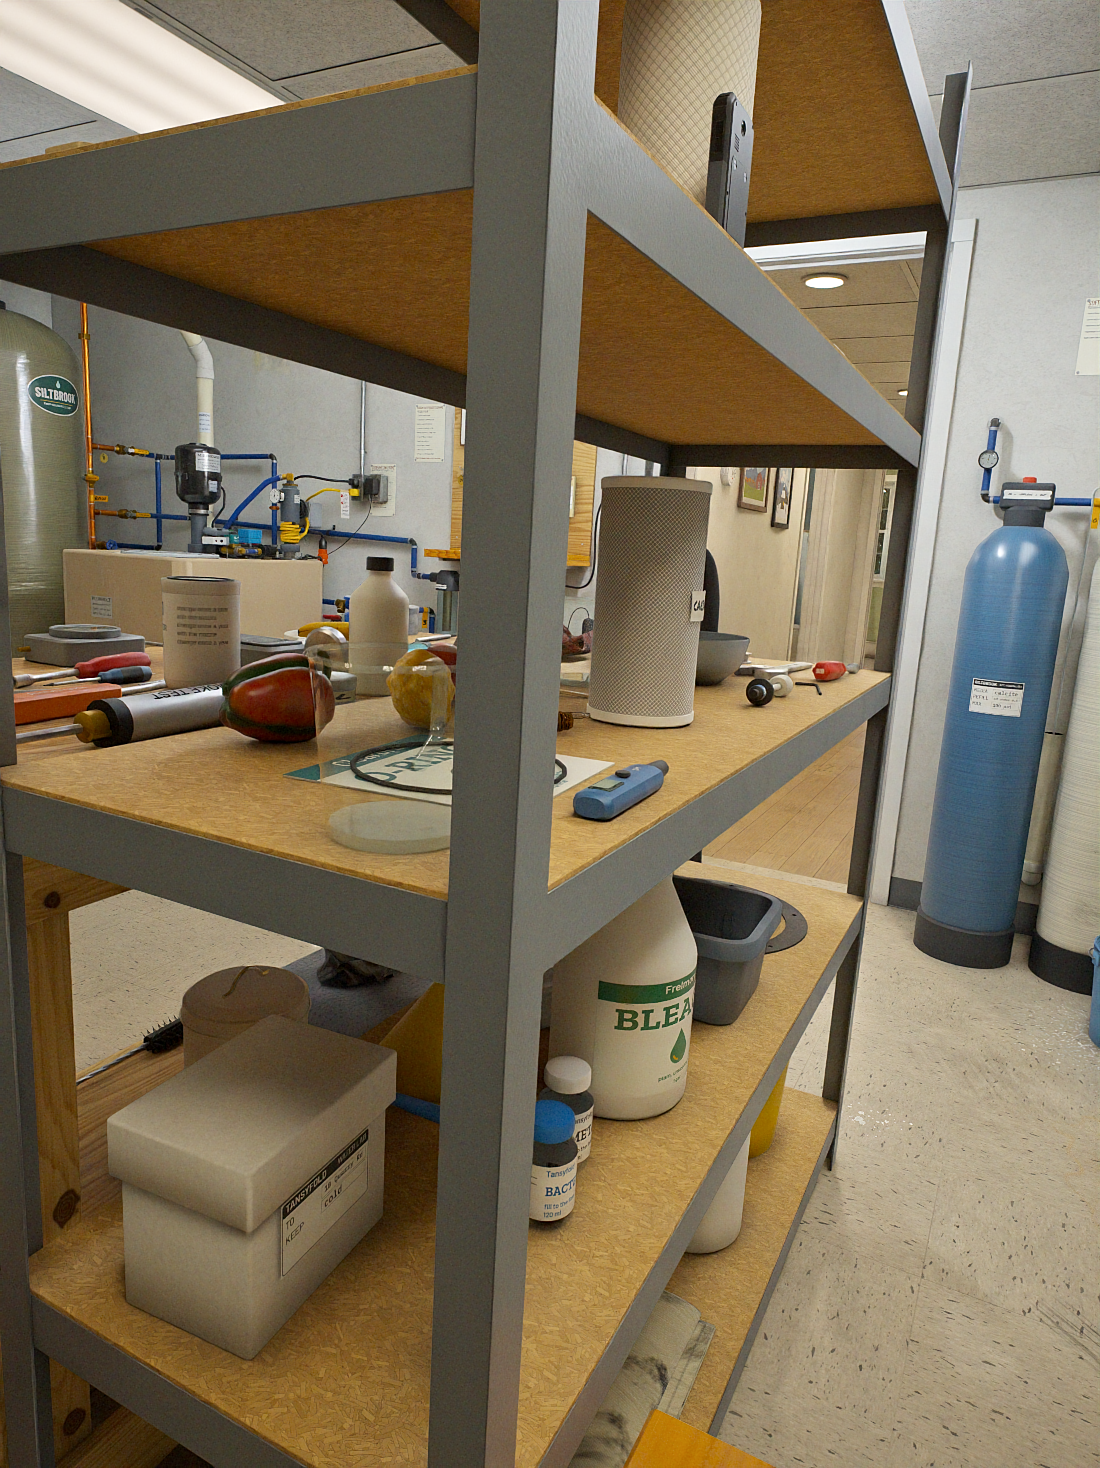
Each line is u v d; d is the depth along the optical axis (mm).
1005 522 2555
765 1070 1090
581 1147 886
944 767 2673
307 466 3974
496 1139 487
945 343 2795
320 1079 746
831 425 1359
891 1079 2063
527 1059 501
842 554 7568
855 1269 1502
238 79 2300
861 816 1657
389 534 3831
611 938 951
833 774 4995
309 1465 599
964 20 1889
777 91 1142
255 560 3417
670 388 1128
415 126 428
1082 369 2657
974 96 2190
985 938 2645
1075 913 2527
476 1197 498
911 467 1537
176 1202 664
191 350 3641
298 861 528
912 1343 1365
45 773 667
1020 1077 2101
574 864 538
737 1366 1184
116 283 704
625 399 1229
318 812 611
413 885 493
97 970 2358
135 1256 701
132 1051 1513
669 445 1711
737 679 1389
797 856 3579
